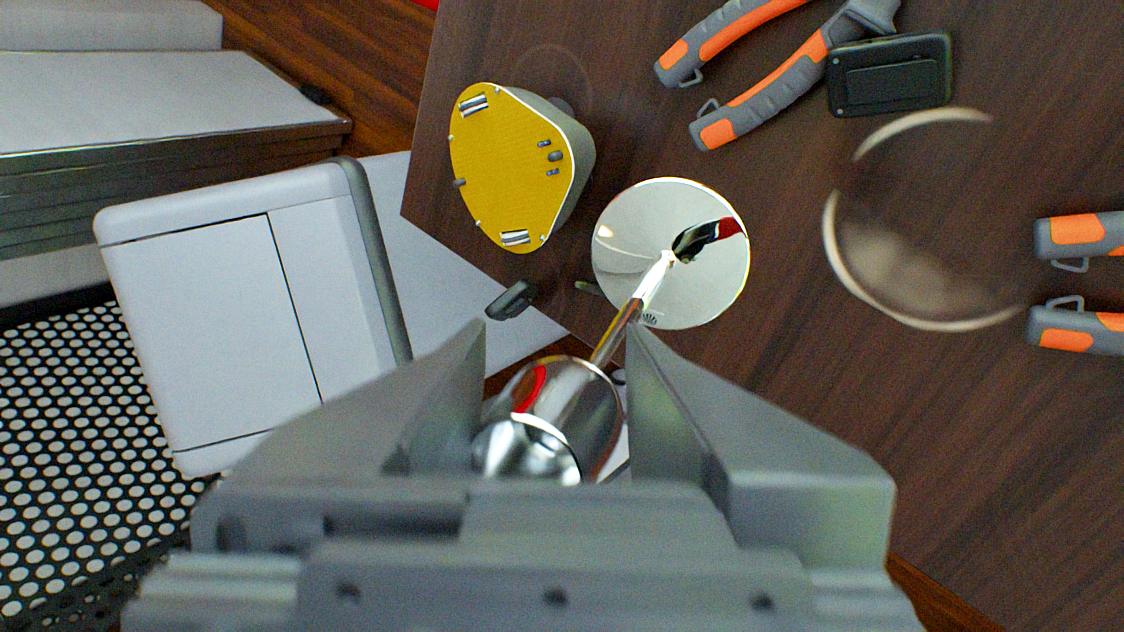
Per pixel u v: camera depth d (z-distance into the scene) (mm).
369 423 97
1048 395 360
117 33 1771
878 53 338
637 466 139
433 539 80
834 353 423
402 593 67
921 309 385
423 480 81
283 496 77
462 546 68
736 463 87
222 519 78
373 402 105
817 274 415
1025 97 329
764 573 66
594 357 187
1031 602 396
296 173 816
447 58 538
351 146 1781
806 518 84
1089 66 312
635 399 142
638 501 79
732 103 389
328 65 1743
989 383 375
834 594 72
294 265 825
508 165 457
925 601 1212
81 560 1468
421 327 921
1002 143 340
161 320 808
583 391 147
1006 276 356
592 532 73
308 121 1649
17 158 1192
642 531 74
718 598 66
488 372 1023
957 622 1189
